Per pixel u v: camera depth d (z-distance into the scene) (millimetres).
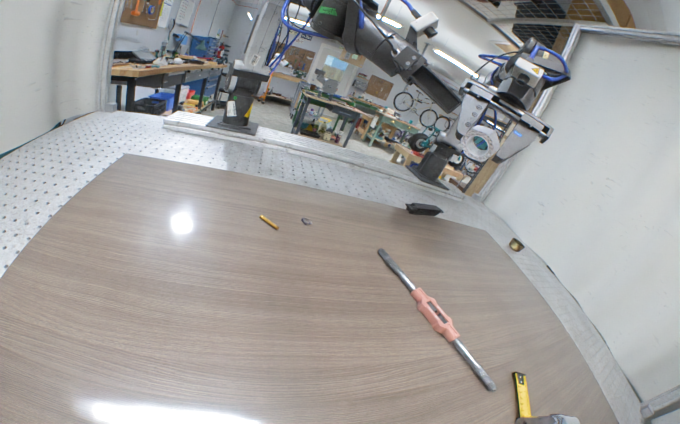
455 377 230
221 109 4066
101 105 532
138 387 137
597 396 217
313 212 431
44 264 173
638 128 344
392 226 485
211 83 3953
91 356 137
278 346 213
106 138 421
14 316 118
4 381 75
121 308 183
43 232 199
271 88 6217
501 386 227
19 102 246
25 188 232
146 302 200
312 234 378
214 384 164
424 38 3690
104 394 119
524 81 209
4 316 111
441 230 555
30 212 207
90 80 453
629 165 396
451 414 188
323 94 3333
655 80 242
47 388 95
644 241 340
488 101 272
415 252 432
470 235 598
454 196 823
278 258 312
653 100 270
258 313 237
